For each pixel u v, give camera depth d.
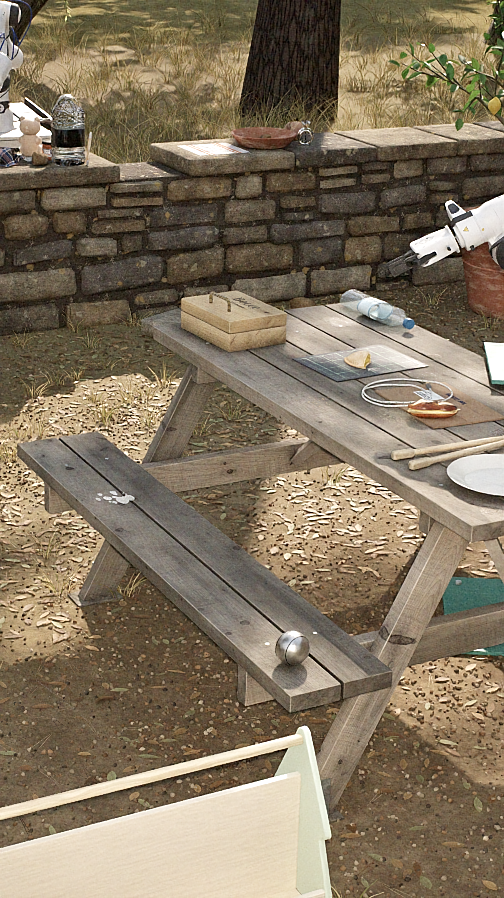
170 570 3.818
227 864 2.671
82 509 4.189
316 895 2.654
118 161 10.508
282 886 2.744
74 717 4.025
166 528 4.050
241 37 17.367
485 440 3.798
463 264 7.582
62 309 7.177
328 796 3.628
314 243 7.671
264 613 3.621
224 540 3.990
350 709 3.584
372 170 7.711
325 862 2.663
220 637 3.536
